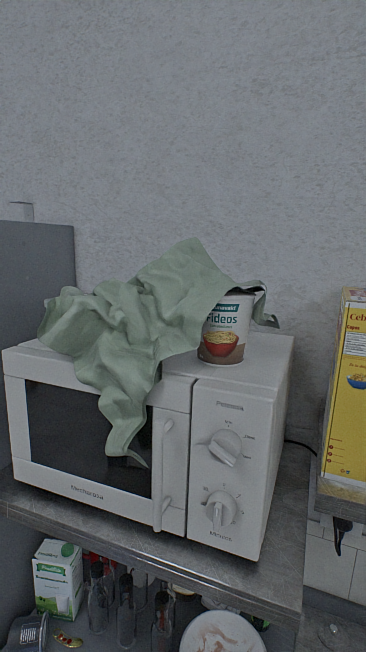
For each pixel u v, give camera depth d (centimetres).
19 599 87.2
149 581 90.7
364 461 53.3
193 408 46.6
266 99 68.0
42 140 87.8
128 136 79.6
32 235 77.4
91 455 55.2
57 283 86.6
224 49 68.8
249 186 72.6
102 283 54.9
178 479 49.9
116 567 95.5
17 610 87.0
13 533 82.6
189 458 49.7
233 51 68.3
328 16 61.8
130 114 78.3
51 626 80.8
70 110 83.3
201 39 69.9
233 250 76.6
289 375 66.6
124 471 53.4
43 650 74.9
